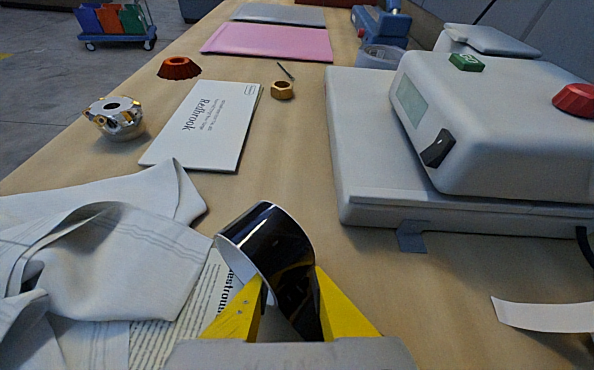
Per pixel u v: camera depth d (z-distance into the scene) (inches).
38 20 131.65
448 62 9.47
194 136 11.83
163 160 10.50
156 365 5.88
